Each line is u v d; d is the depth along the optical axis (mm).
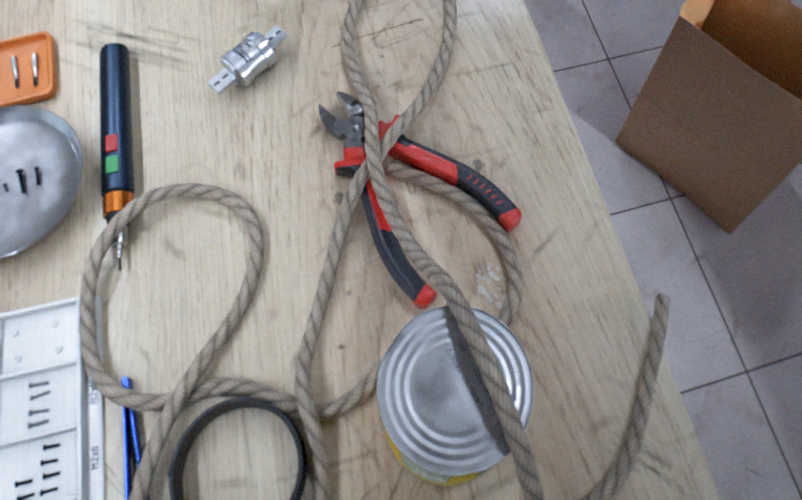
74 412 448
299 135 555
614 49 1613
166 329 478
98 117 557
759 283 1350
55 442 439
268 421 452
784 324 1312
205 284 494
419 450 358
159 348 472
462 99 575
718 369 1269
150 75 578
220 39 598
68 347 468
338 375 467
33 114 538
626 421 457
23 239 497
